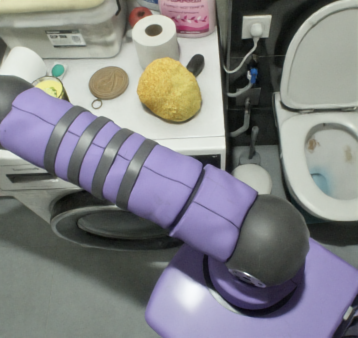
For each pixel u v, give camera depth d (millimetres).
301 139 1266
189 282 606
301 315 567
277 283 424
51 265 1594
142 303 1488
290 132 1280
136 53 953
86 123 426
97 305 1500
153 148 427
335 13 1010
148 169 410
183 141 820
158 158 417
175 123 843
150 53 848
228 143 1747
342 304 568
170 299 597
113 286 1530
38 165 443
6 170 885
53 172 438
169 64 779
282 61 1237
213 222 402
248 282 454
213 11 899
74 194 989
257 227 408
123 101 886
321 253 607
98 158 411
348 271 589
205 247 420
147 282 1525
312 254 608
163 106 795
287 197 1635
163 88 763
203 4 861
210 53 930
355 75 1186
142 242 1304
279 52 1198
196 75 901
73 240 1234
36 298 1534
